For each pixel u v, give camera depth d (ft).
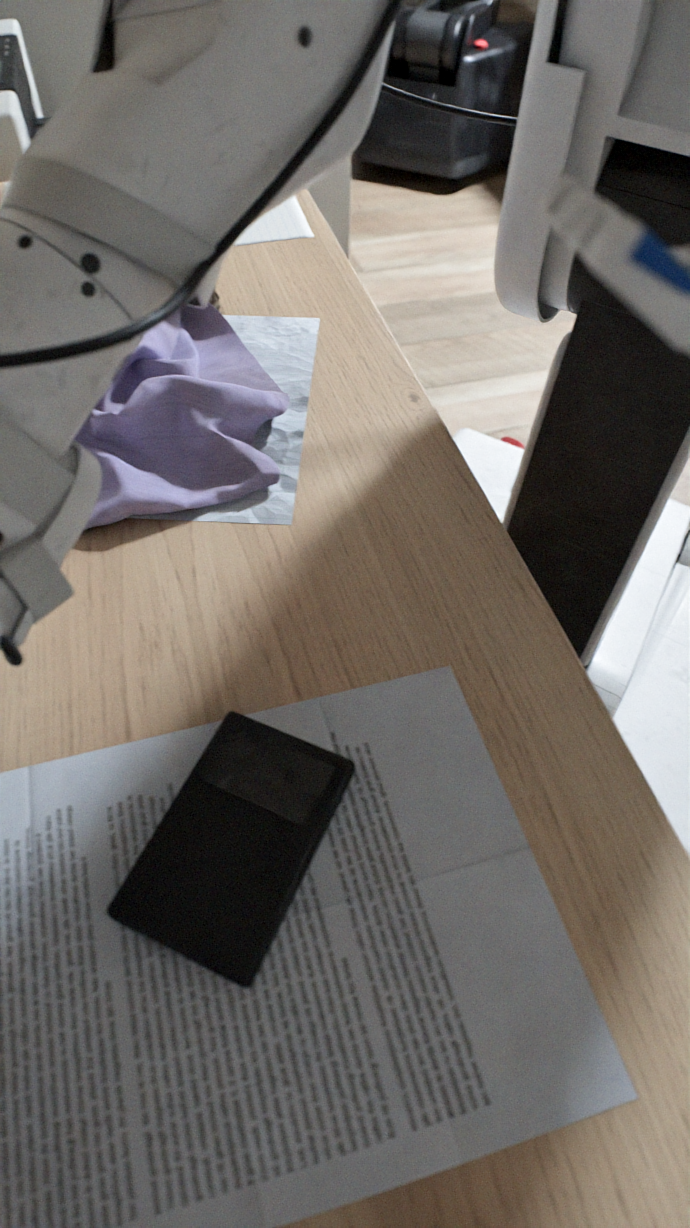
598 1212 0.834
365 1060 0.932
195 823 1.082
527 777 1.174
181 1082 0.915
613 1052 0.938
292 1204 0.839
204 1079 0.917
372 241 7.219
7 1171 0.852
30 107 3.140
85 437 1.598
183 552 1.458
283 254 2.184
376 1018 0.963
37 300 0.922
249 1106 0.900
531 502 1.882
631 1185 0.850
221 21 0.883
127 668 1.293
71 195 0.908
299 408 1.733
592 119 1.294
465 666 1.301
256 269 2.129
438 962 1.005
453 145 7.521
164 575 1.422
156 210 0.946
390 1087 0.914
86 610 1.370
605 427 1.673
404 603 1.385
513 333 6.249
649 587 2.629
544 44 1.216
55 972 0.992
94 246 0.936
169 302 0.886
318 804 1.101
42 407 0.973
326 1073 0.923
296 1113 0.896
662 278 0.482
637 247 0.471
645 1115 0.895
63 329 0.946
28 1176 0.850
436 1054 0.937
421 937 1.025
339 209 5.131
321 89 0.977
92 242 0.934
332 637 1.337
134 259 0.957
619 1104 0.902
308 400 1.752
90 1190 0.843
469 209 7.681
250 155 0.994
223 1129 0.885
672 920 1.040
